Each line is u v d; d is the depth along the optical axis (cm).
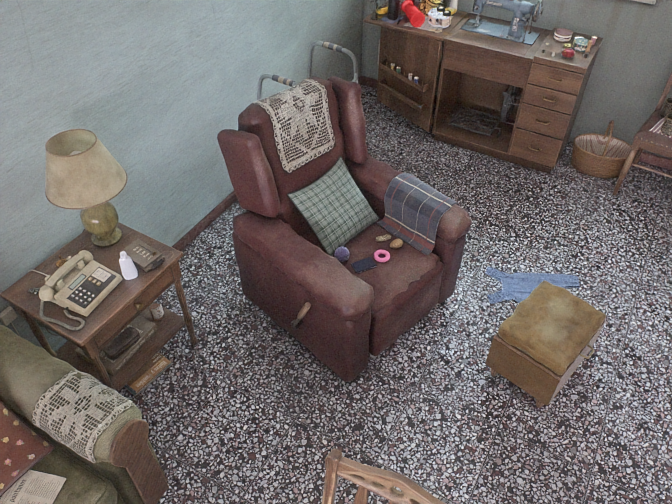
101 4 229.1
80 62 229.9
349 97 264.2
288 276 245.3
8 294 226.5
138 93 262.8
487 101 419.0
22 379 198.4
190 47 282.1
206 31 288.1
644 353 282.9
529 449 247.4
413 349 284.1
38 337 245.8
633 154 346.7
